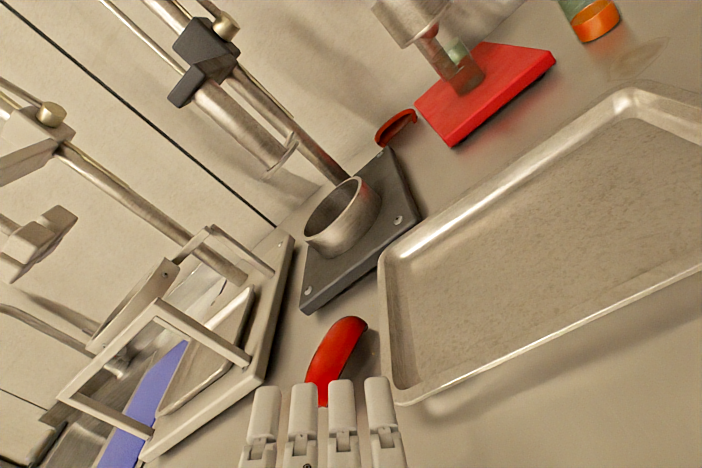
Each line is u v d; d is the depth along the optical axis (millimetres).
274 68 685
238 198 818
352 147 761
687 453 139
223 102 376
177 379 524
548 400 186
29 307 973
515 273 250
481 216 318
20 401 1168
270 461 164
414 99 714
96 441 1058
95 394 1100
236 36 658
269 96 499
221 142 754
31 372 1100
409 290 323
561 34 445
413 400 222
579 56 382
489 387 213
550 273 230
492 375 217
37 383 1125
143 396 706
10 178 457
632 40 334
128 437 610
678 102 225
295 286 527
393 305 309
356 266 384
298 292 505
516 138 365
